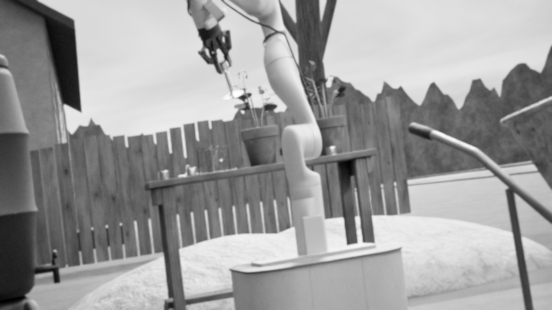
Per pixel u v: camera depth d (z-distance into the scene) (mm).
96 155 12175
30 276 3457
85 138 12163
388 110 12762
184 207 12310
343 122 3793
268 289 2966
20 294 3420
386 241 5079
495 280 4925
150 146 12279
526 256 5167
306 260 3095
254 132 3731
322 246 3163
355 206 12641
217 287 4666
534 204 3053
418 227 5255
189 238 12303
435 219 5431
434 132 3493
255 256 4889
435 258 4934
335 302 2972
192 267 4791
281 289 2953
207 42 3575
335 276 2976
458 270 4893
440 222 5371
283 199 12503
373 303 2996
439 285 4833
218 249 4946
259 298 2986
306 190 3162
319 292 2964
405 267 4874
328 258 3039
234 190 12414
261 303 2982
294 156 3166
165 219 3585
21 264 3402
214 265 4795
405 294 3081
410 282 4825
